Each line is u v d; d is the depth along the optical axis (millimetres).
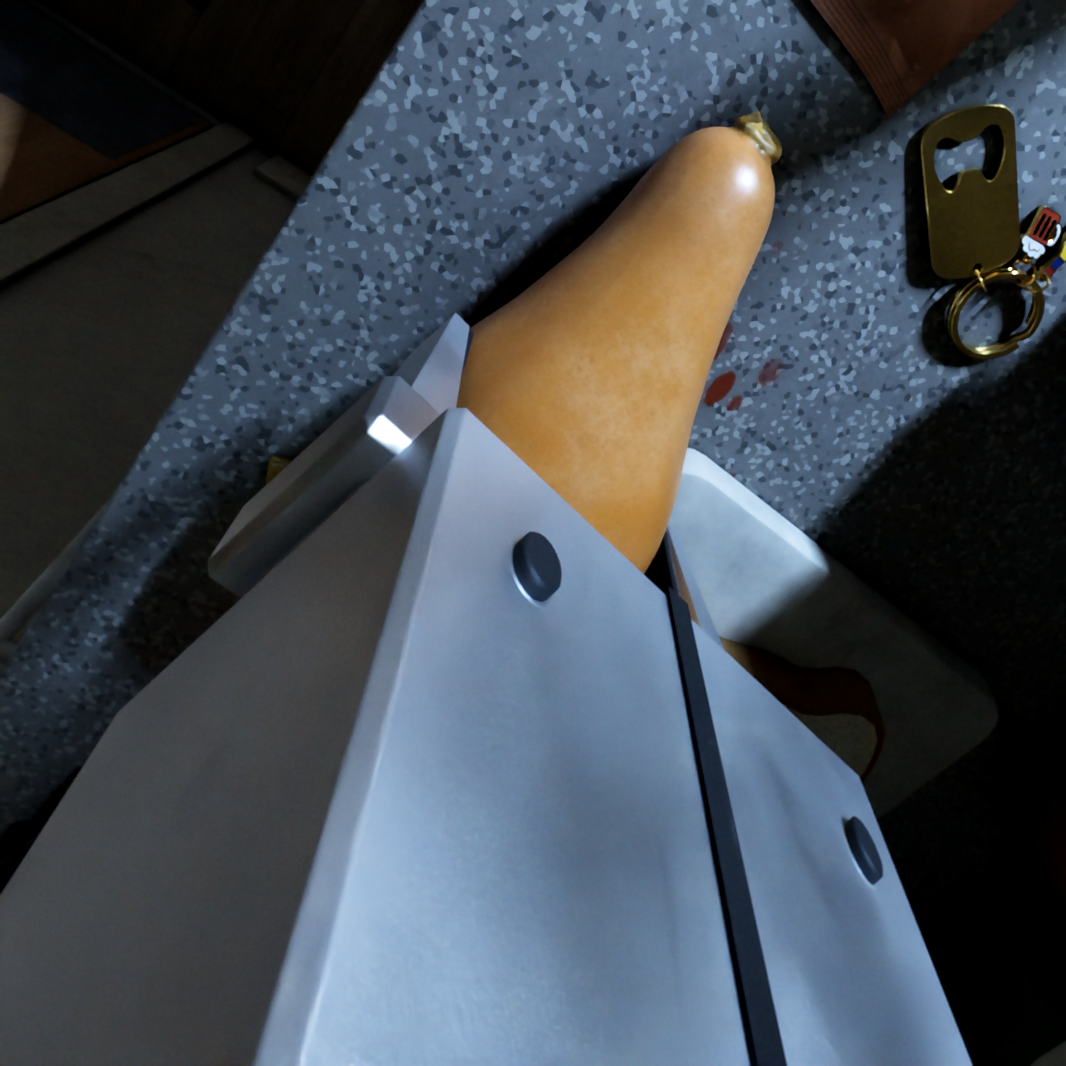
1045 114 167
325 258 159
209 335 726
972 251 175
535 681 52
